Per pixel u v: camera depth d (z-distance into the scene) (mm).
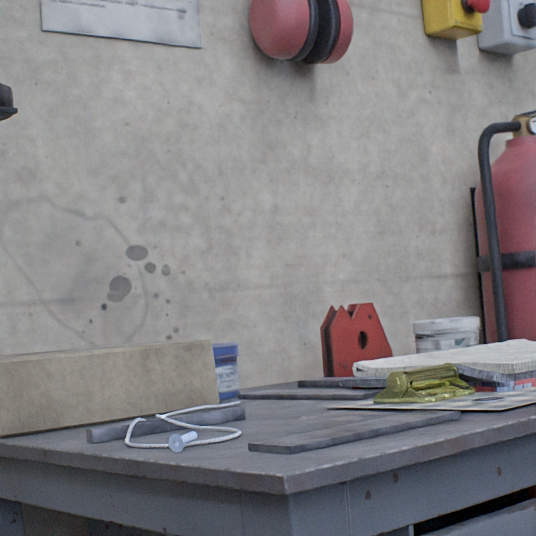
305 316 1269
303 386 1111
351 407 837
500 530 695
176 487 655
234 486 575
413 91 1437
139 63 1137
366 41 1383
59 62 1069
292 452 614
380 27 1404
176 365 936
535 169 1379
